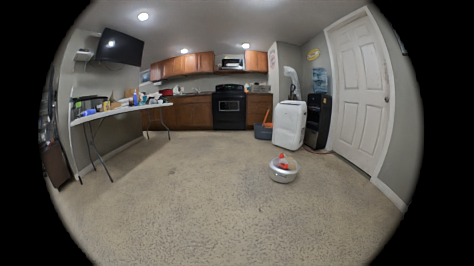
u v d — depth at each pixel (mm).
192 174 1027
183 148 1647
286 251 289
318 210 494
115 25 416
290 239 358
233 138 2110
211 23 1239
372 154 544
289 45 1738
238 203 693
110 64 853
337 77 1037
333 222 344
